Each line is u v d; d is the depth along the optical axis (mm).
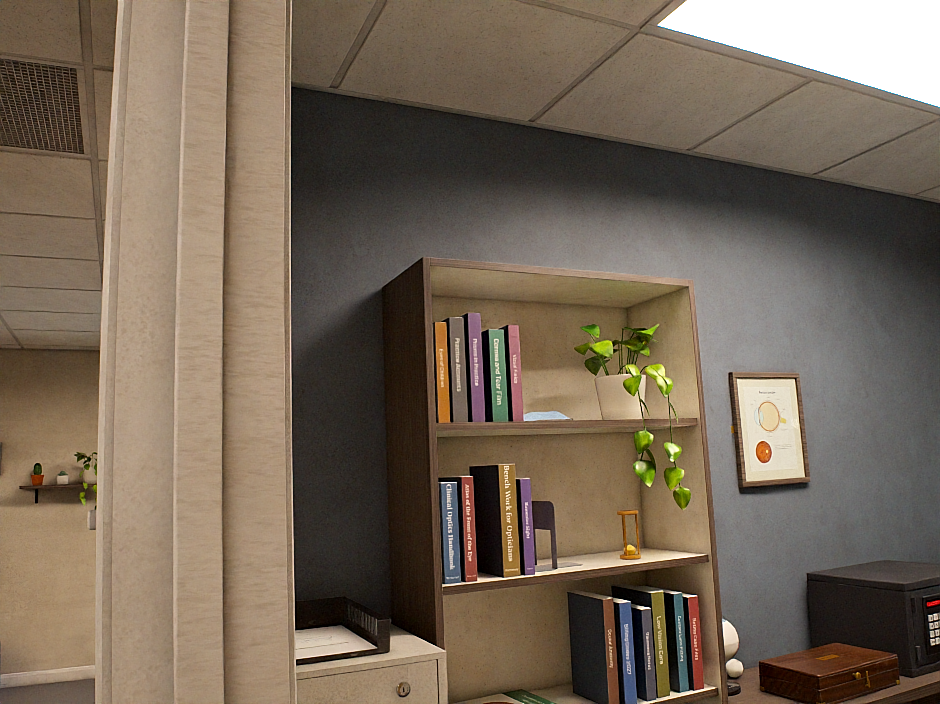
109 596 518
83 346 5583
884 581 2185
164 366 553
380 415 1953
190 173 559
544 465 2117
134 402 540
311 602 1745
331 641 1559
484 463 2040
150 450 539
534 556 1939
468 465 2019
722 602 2321
